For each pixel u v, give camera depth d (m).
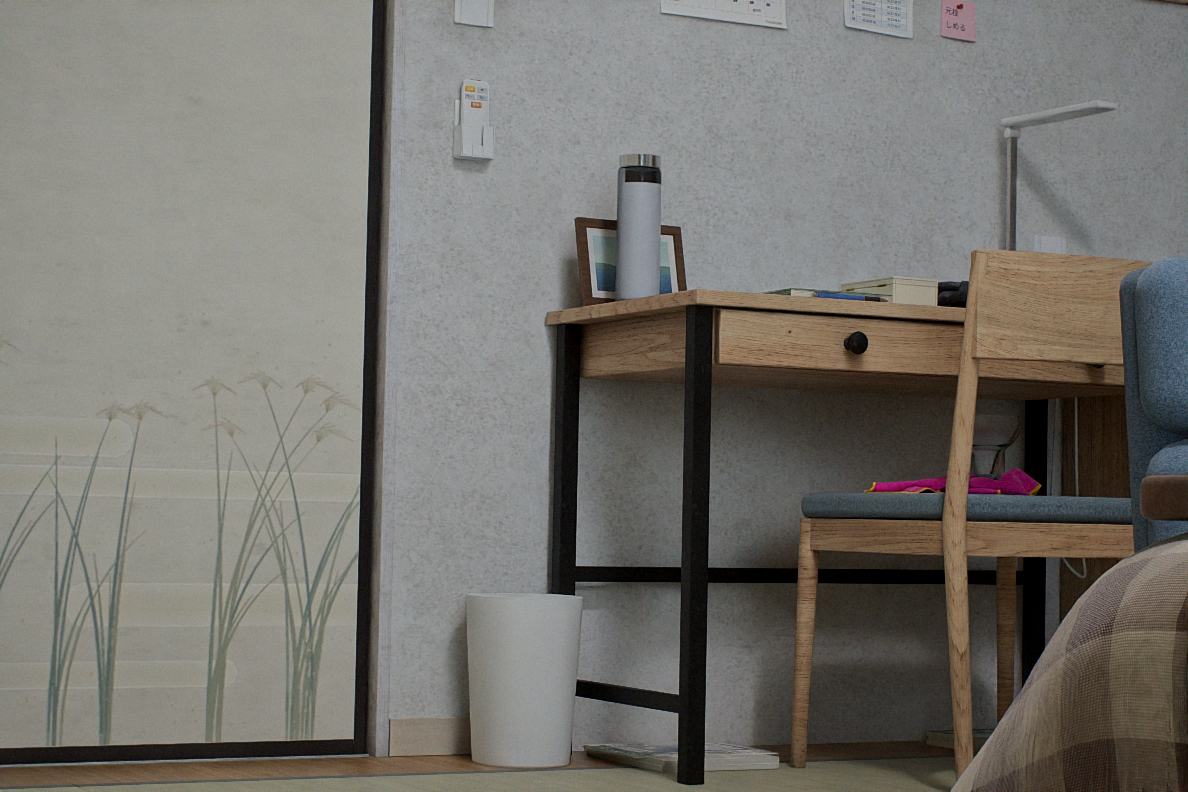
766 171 4.107
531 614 3.615
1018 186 4.355
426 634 3.788
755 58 4.104
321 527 3.739
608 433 3.949
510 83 3.886
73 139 3.576
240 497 3.679
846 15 4.187
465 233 3.841
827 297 3.576
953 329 3.669
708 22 4.063
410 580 3.778
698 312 3.471
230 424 3.676
